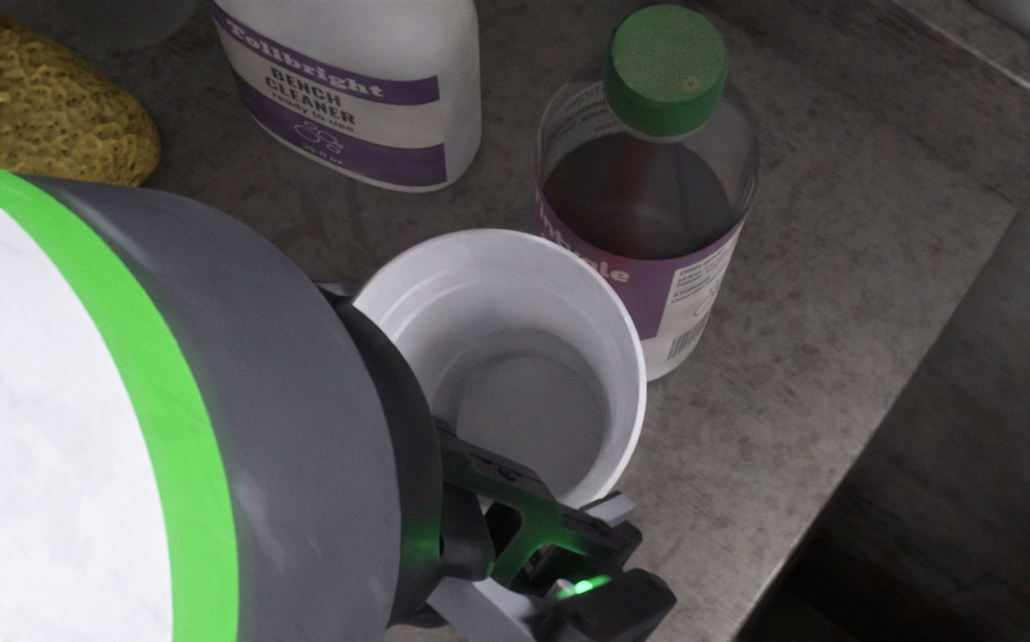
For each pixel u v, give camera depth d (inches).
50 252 6.13
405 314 15.41
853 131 24.28
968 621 46.12
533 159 24.12
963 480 37.32
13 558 4.98
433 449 10.13
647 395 22.77
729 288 23.35
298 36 20.03
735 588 21.76
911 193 23.90
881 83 23.45
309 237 23.67
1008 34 21.32
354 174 23.61
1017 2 21.44
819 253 23.55
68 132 21.94
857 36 22.83
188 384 6.43
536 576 13.01
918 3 21.49
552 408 18.42
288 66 20.91
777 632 56.48
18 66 22.29
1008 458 34.51
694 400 22.74
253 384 7.10
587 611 10.86
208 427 6.44
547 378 18.49
